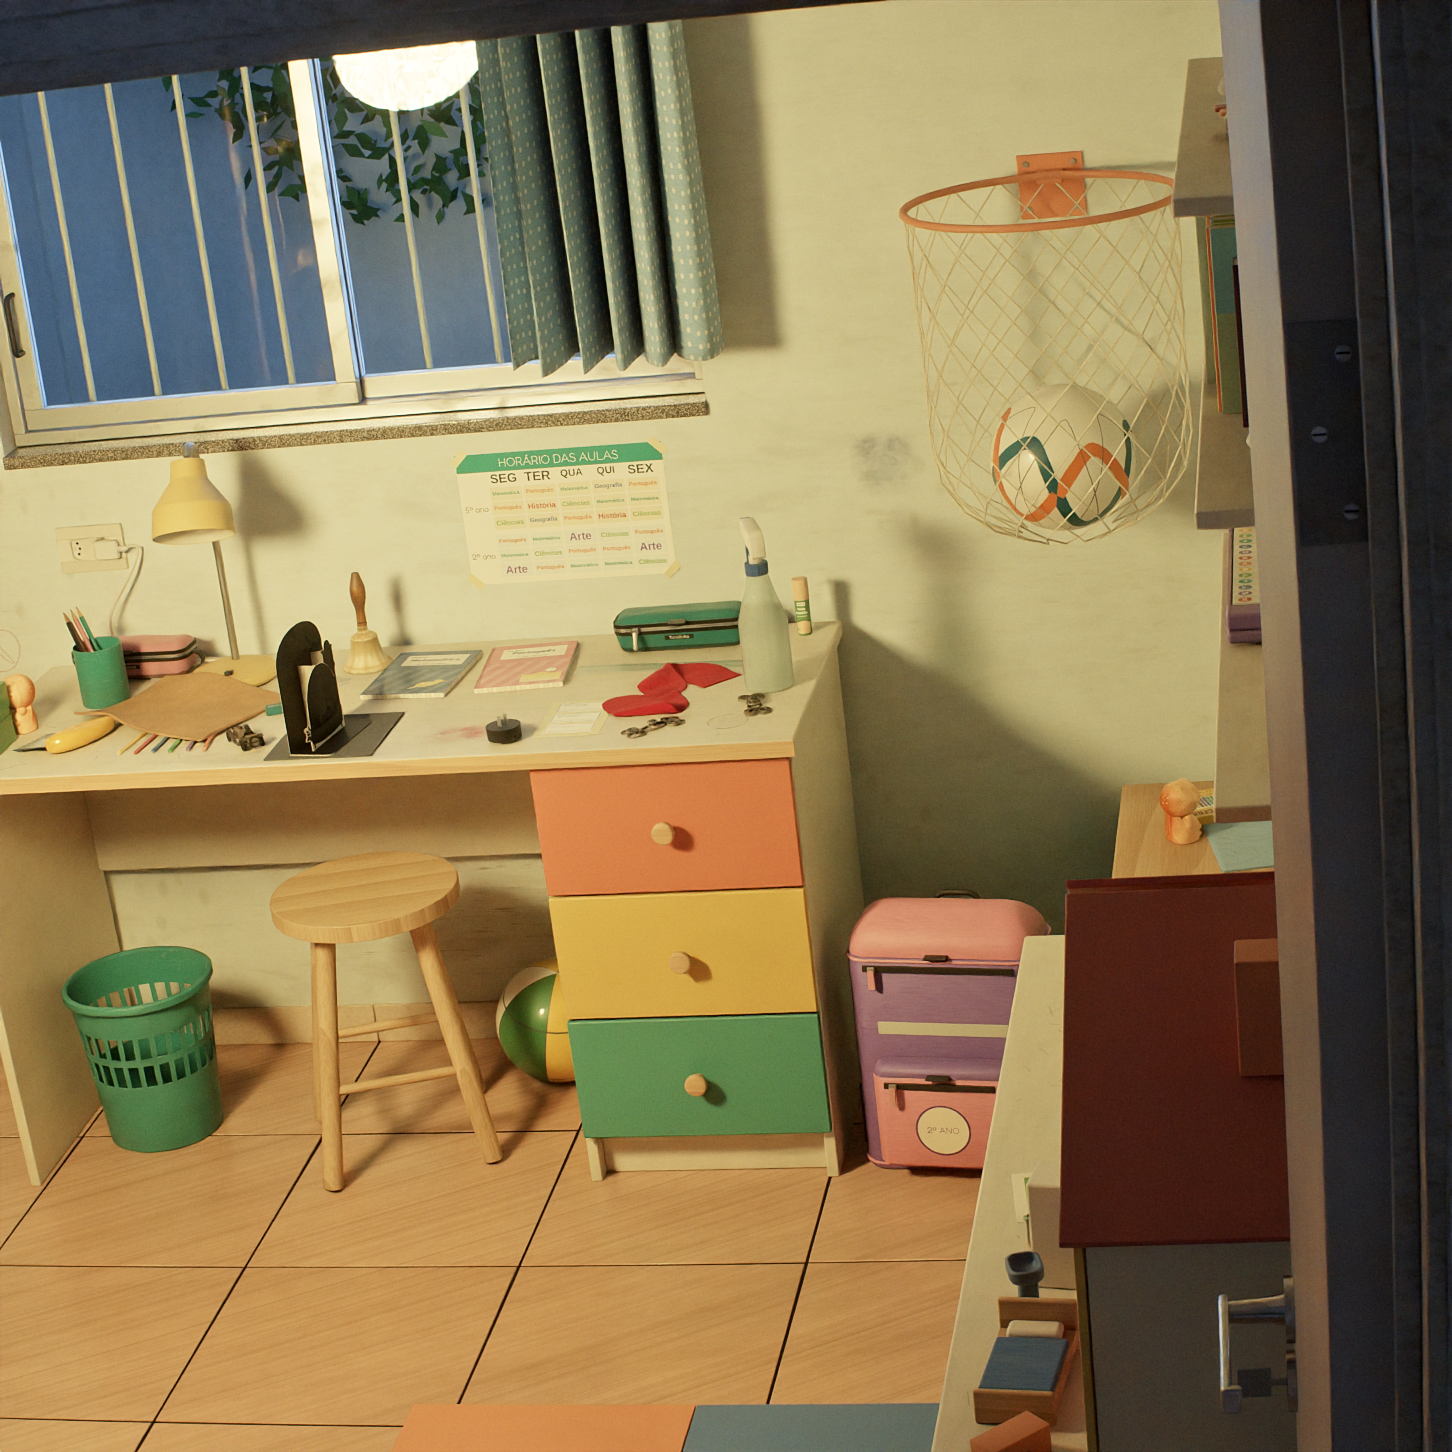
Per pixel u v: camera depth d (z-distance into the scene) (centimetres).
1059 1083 353.1
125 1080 505.7
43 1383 425.5
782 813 436.6
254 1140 492.9
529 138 450.2
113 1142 497.7
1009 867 492.5
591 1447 394.1
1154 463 427.3
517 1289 437.3
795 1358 410.5
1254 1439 245.6
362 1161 481.7
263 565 496.2
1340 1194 127.3
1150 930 256.7
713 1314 424.3
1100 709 480.0
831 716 472.0
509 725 443.6
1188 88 333.0
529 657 477.9
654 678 460.3
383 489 487.8
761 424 472.9
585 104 441.1
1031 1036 365.8
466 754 441.2
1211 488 288.0
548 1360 417.5
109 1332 437.8
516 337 464.6
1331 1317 129.6
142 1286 450.1
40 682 499.8
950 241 457.2
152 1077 508.4
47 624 507.1
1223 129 304.3
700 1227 448.6
